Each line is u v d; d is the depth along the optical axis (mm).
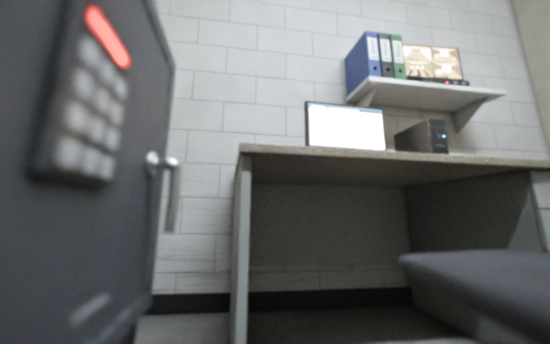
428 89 1495
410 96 1589
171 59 507
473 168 927
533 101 1958
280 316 1269
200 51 1620
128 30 302
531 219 897
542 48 1939
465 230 1139
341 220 1448
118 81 254
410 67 1623
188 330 1101
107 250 276
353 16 1877
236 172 1113
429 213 1349
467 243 1127
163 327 1124
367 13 1905
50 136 167
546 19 1923
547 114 1886
